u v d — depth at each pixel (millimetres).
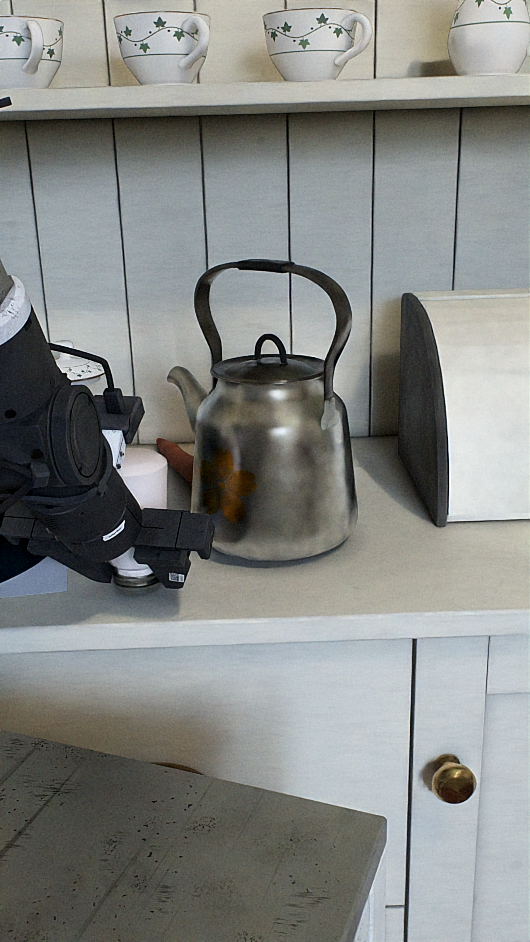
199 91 769
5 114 814
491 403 800
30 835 431
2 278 433
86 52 920
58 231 978
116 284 998
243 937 372
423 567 728
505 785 733
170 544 611
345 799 724
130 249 986
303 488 710
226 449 711
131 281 998
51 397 490
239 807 445
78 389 501
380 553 756
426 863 748
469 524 809
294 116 945
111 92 768
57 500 523
